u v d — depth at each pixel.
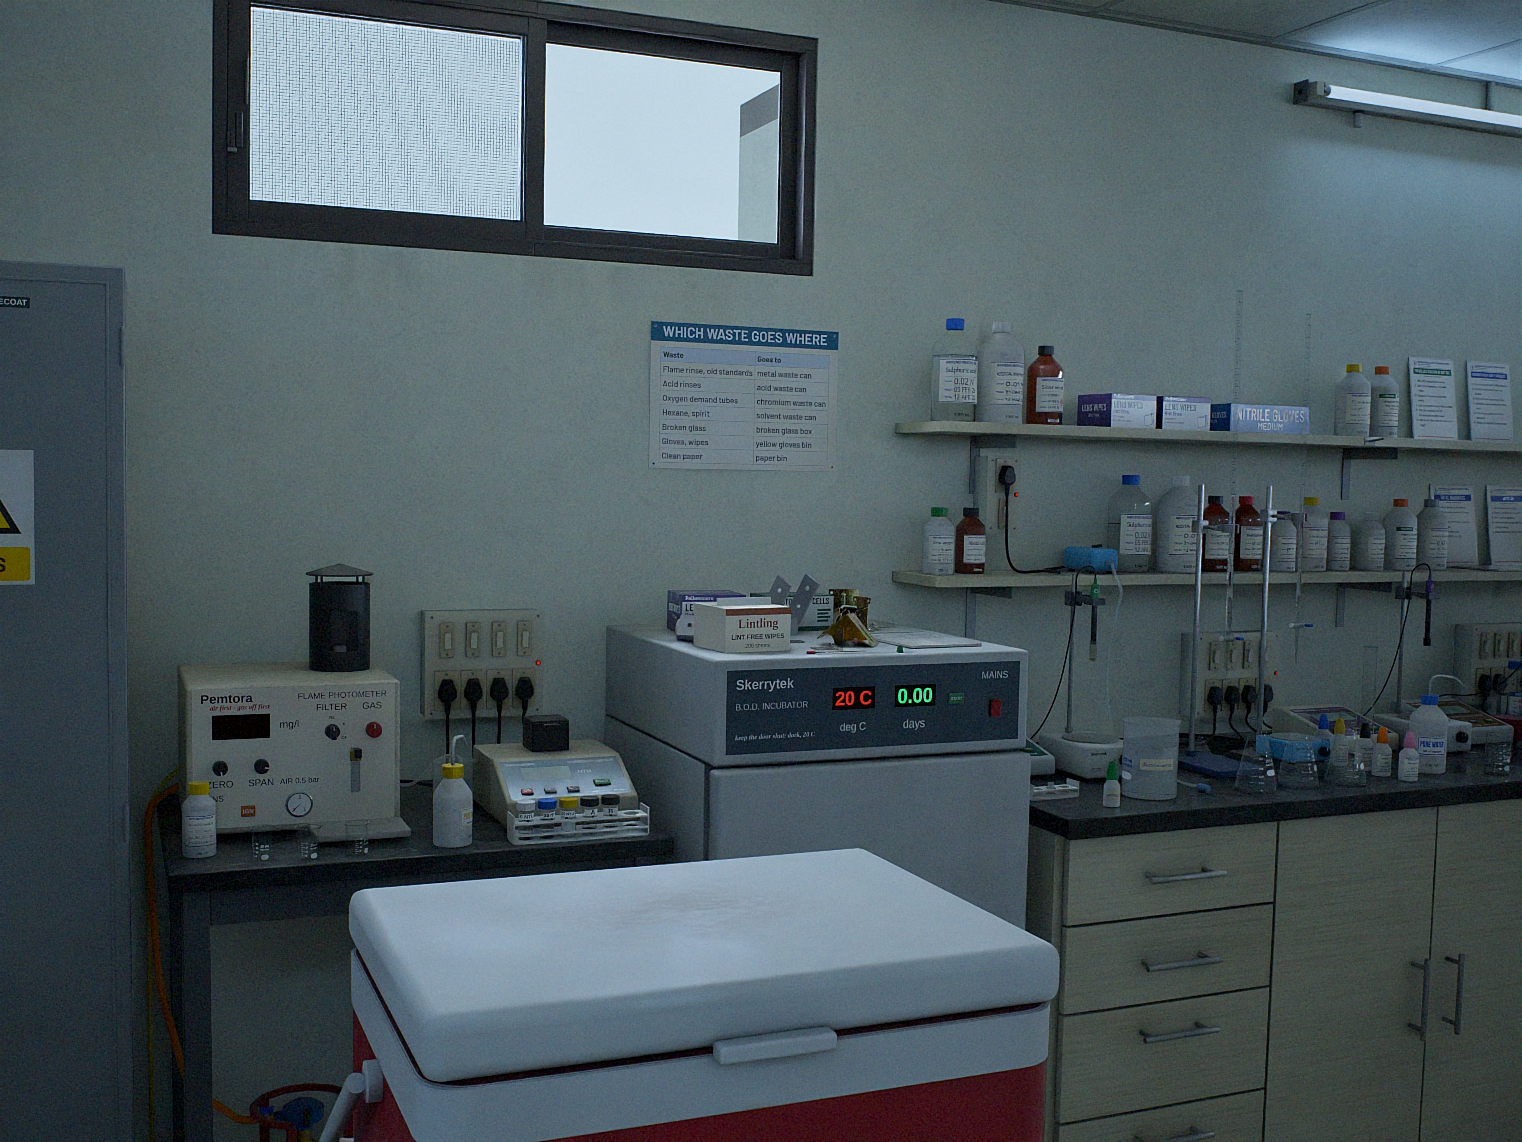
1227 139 3.650
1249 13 3.428
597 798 2.558
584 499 3.101
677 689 2.702
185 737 2.463
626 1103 0.945
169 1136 2.871
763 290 3.219
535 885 1.193
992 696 2.741
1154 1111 2.907
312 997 2.958
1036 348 3.484
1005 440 3.317
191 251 2.784
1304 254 3.762
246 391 2.837
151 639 2.802
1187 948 2.910
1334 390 3.826
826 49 3.237
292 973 2.940
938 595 3.429
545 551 3.077
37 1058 2.347
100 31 2.700
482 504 3.022
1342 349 3.827
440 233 2.958
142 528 2.784
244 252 2.819
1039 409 3.361
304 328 2.869
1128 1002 2.865
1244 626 3.766
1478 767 3.345
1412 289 3.904
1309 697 3.861
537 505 3.064
